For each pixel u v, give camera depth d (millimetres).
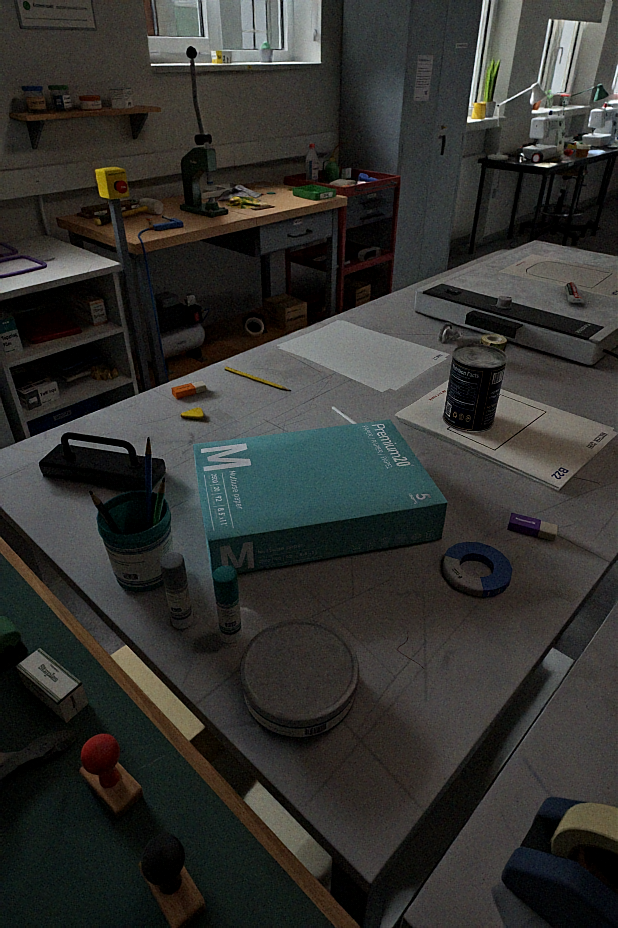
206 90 2841
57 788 533
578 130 5957
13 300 2481
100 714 592
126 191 2057
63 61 2352
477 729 560
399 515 733
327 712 535
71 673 631
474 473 899
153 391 1109
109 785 516
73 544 766
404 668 615
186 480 881
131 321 2330
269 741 549
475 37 3426
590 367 1202
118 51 2486
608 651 634
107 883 473
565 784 519
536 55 4790
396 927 1189
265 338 3132
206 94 2850
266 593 699
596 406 1071
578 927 409
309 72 3236
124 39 2484
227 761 1172
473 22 3361
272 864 484
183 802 524
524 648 636
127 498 705
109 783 515
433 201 3770
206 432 991
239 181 3187
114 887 470
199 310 2793
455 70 3414
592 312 1287
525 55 4676
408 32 3024
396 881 1005
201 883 473
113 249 2351
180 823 510
